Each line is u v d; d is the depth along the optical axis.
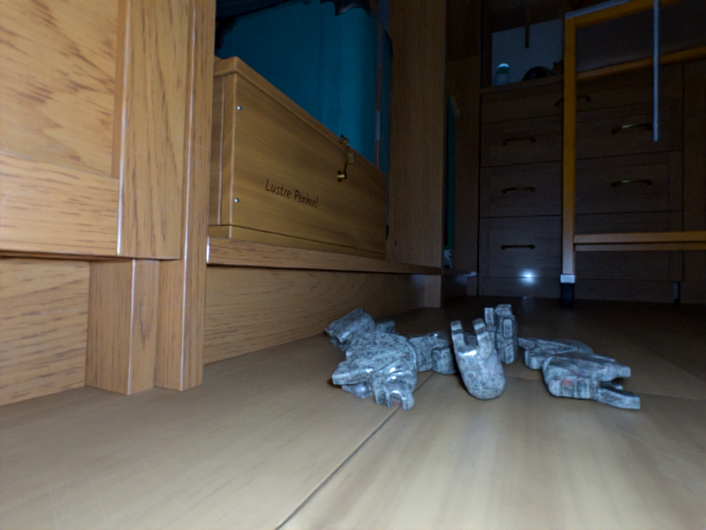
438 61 0.972
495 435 0.183
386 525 0.115
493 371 0.222
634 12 1.046
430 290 0.960
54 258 0.227
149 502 0.123
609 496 0.133
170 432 0.177
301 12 0.764
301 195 0.374
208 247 0.257
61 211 0.176
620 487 0.139
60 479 0.136
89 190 0.187
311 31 0.753
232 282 0.335
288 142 0.352
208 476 0.140
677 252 1.389
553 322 0.674
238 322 0.343
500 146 1.656
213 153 0.291
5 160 0.157
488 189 1.663
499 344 0.335
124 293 0.232
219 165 0.289
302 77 0.757
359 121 0.727
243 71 0.294
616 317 0.796
